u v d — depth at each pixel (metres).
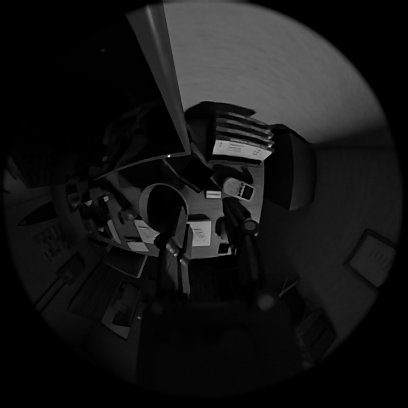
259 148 0.226
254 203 0.394
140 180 0.320
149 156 0.189
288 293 0.237
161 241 0.065
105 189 0.322
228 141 0.218
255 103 0.149
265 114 0.191
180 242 0.080
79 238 0.230
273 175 0.386
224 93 0.134
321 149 0.171
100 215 0.361
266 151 0.233
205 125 0.292
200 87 0.113
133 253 0.498
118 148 0.092
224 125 0.206
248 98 0.135
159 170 0.323
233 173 0.353
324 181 0.212
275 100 0.096
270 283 0.610
